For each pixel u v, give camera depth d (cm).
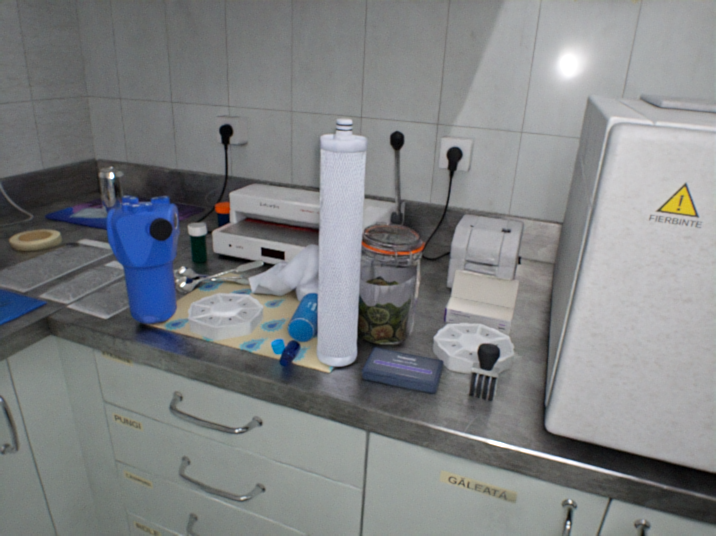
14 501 92.5
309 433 80.4
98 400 97.8
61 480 102.6
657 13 100.7
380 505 80.4
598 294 53.9
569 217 90.9
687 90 103.4
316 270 99.4
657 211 49.1
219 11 134.4
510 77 115.0
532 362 82.3
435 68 120.1
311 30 127.5
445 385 75.5
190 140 151.9
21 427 91.7
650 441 57.4
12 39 133.8
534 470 63.8
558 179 118.9
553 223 120.8
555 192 120.1
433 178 129.6
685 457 56.6
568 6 106.0
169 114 151.4
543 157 118.4
